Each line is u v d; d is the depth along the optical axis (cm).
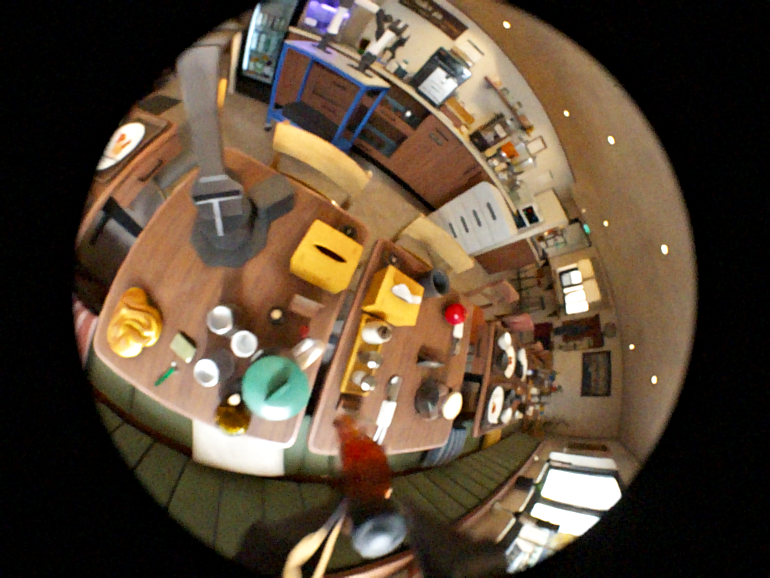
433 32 53.5
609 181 82.6
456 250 77.5
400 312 46.4
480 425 73.3
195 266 26.9
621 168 51.7
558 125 129.5
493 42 45.5
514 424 168.9
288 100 101.0
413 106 131.0
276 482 37.2
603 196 113.5
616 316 158.1
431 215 168.1
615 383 120.9
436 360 58.7
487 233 130.3
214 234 24.7
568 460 83.9
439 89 88.8
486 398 79.5
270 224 39.0
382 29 42.5
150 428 18.5
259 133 100.9
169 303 22.0
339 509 5.3
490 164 134.5
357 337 44.9
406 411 50.5
